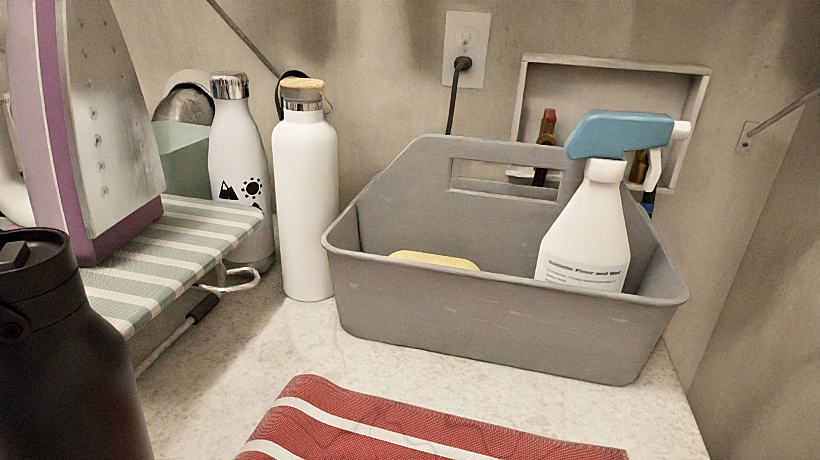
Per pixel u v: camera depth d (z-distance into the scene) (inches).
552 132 30.10
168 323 21.65
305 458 15.27
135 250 18.22
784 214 28.05
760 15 26.29
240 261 24.48
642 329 17.53
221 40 33.91
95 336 10.00
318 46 32.53
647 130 16.52
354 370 19.51
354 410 17.15
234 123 21.93
